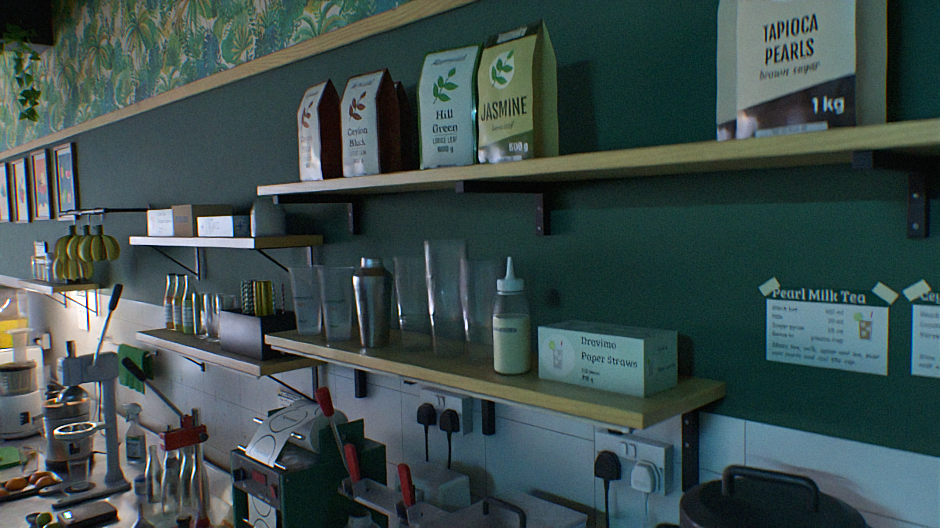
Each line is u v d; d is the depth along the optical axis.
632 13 1.249
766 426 1.127
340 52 1.893
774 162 0.967
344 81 1.889
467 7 1.541
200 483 2.270
